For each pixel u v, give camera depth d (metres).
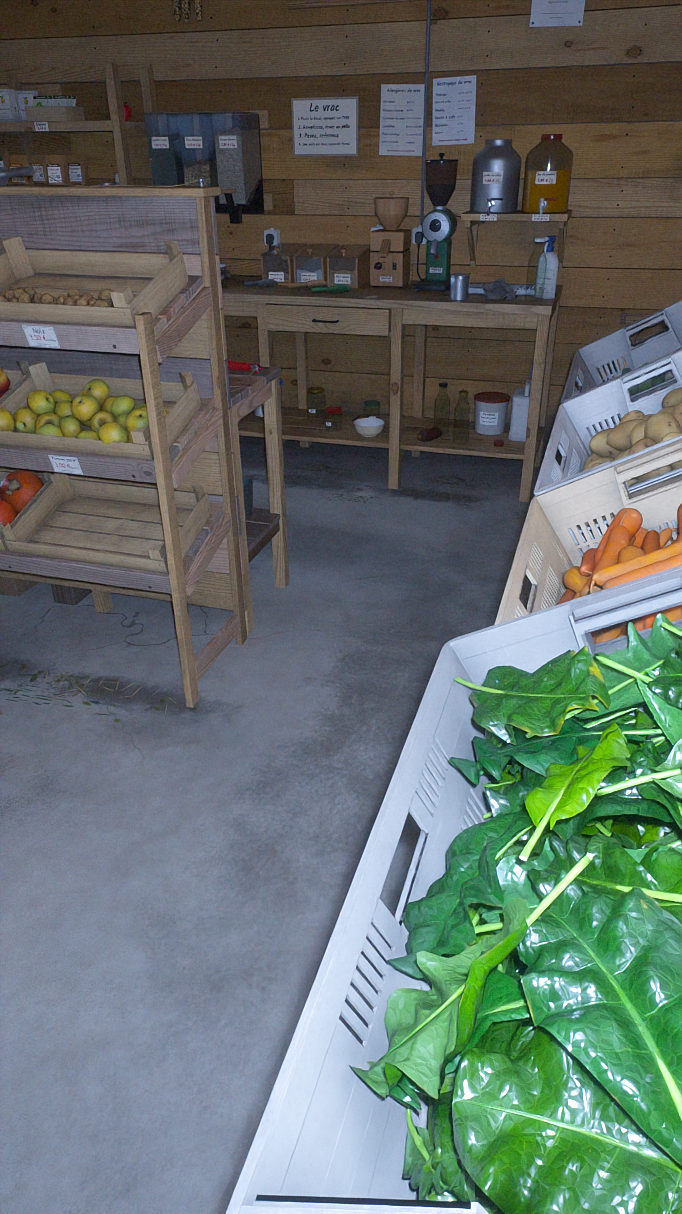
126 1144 1.365
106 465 2.099
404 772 0.713
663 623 0.733
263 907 1.780
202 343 2.298
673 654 0.645
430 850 0.700
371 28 3.579
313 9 3.607
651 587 0.780
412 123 3.697
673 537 1.349
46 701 2.454
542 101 3.522
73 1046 1.513
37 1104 1.424
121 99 3.705
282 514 2.928
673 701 0.628
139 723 2.355
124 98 4.014
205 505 2.391
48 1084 1.453
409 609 2.920
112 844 1.946
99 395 2.195
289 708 2.410
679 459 1.299
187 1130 1.382
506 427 4.085
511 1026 0.507
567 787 0.597
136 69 3.906
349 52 3.645
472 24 3.468
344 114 3.751
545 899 0.465
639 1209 0.396
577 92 3.472
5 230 2.312
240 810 2.041
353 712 2.390
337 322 3.629
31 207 2.257
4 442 2.173
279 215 4.057
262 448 4.507
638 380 1.835
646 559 0.972
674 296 3.722
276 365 4.431
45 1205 1.290
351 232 3.995
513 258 3.840
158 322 1.987
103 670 2.597
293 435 4.008
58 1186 1.313
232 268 4.251
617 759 0.606
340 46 3.644
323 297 3.588
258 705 2.425
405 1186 0.524
